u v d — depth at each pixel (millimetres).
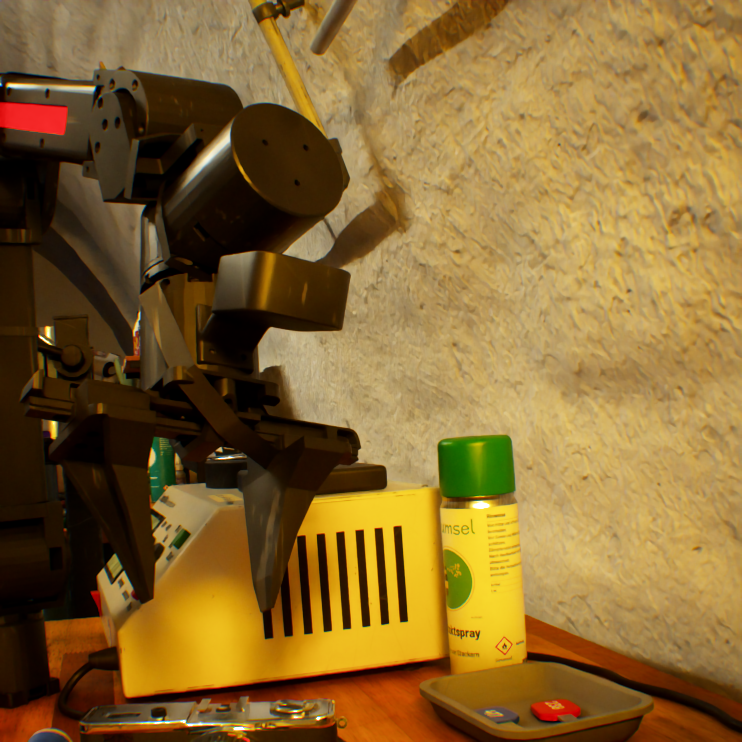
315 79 1307
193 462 2889
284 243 504
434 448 1402
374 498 768
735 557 749
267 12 1207
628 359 834
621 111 731
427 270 1209
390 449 1589
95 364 5843
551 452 1034
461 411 1273
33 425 745
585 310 877
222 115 559
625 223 780
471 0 892
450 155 1041
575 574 1004
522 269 994
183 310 504
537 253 945
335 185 502
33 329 750
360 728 642
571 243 874
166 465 2641
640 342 804
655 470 846
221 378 492
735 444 714
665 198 715
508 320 1069
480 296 1121
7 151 681
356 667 757
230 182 475
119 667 729
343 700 710
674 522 829
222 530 736
